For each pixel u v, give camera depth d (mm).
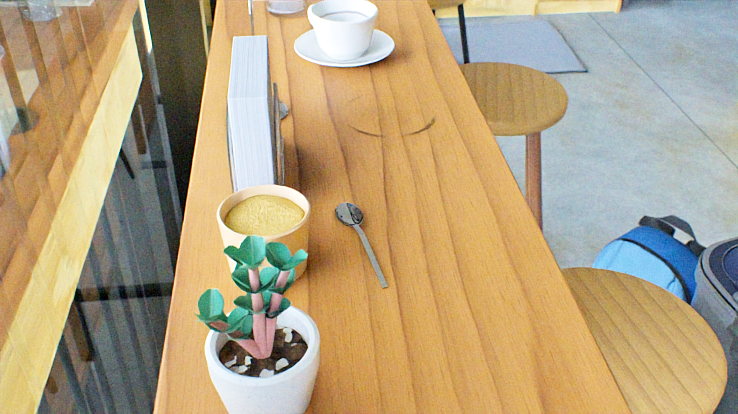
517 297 647
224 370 490
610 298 1059
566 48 3482
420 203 763
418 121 905
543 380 571
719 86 3183
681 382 934
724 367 956
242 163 715
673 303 1052
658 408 900
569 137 2825
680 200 2485
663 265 1548
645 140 2808
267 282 470
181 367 580
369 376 573
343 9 1064
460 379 571
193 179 797
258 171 722
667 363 959
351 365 582
